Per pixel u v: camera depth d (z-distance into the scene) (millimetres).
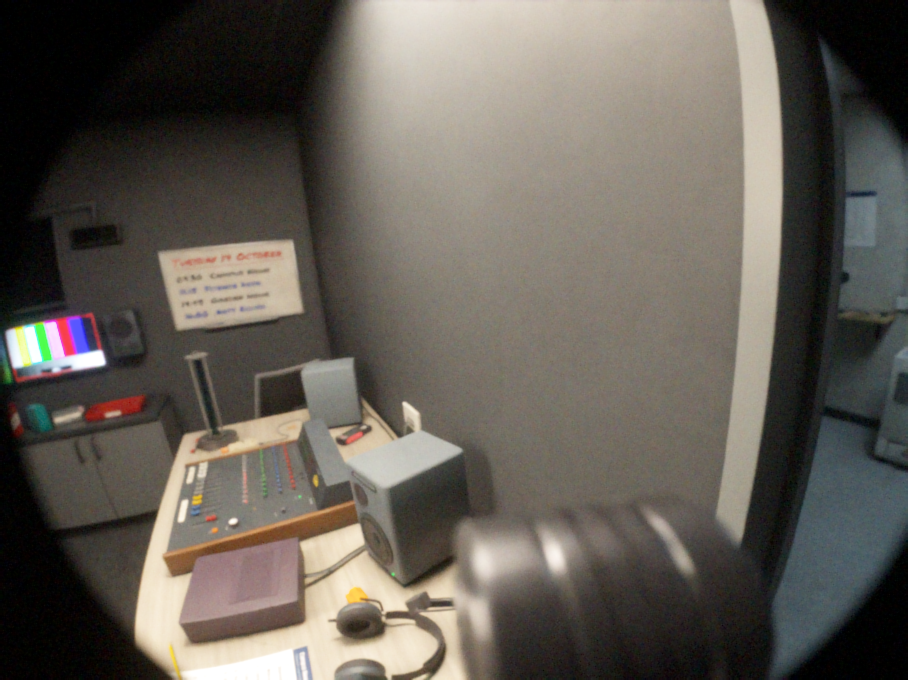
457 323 963
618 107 458
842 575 1463
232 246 2468
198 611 709
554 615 109
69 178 1946
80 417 2013
